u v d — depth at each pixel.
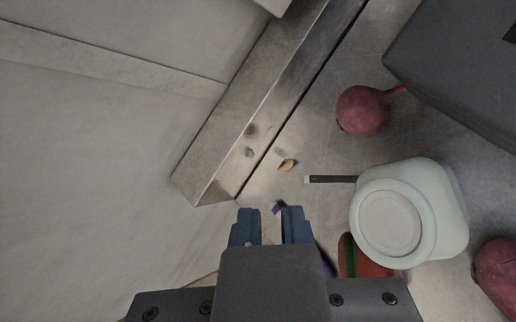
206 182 0.523
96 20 0.338
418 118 0.495
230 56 0.505
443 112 0.449
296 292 0.099
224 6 0.444
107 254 0.556
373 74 0.535
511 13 0.278
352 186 0.521
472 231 0.446
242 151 0.538
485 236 0.440
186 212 0.661
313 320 0.092
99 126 0.408
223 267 0.108
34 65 0.322
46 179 0.399
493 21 0.282
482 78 0.278
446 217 0.298
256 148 0.567
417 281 0.464
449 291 0.448
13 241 0.419
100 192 0.469
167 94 0.456
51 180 0.404
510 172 0.439
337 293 0.125
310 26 0.487
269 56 0.510
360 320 0.116
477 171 0.454
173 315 0.119
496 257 0.385
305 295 0.098
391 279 0.130
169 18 0.394
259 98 0.506
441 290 0.452
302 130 0.574
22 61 0.312
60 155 0.394
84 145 0.409
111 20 0.348
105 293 0.613
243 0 0.462
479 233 0.443
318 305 0.095
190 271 0.823
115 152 0.448
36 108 0.346
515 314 0.371
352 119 0.468
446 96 0.289
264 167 0.595
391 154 0.504
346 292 0.125
